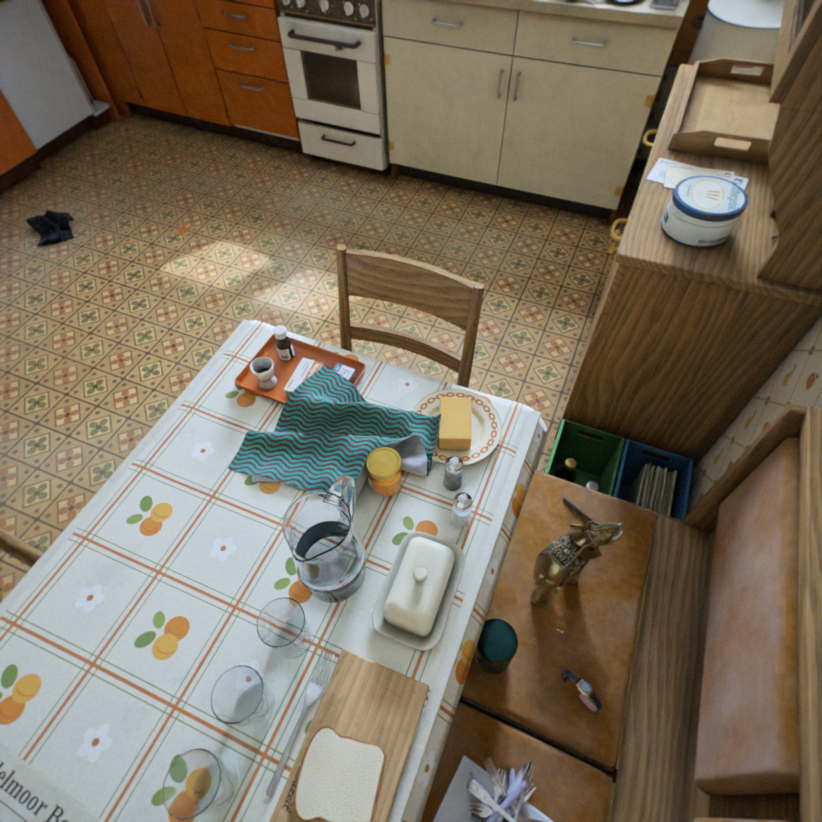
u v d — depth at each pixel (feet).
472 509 3.367
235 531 3.337
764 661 2.715
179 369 7.372
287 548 3.265
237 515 3.399
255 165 10.274
